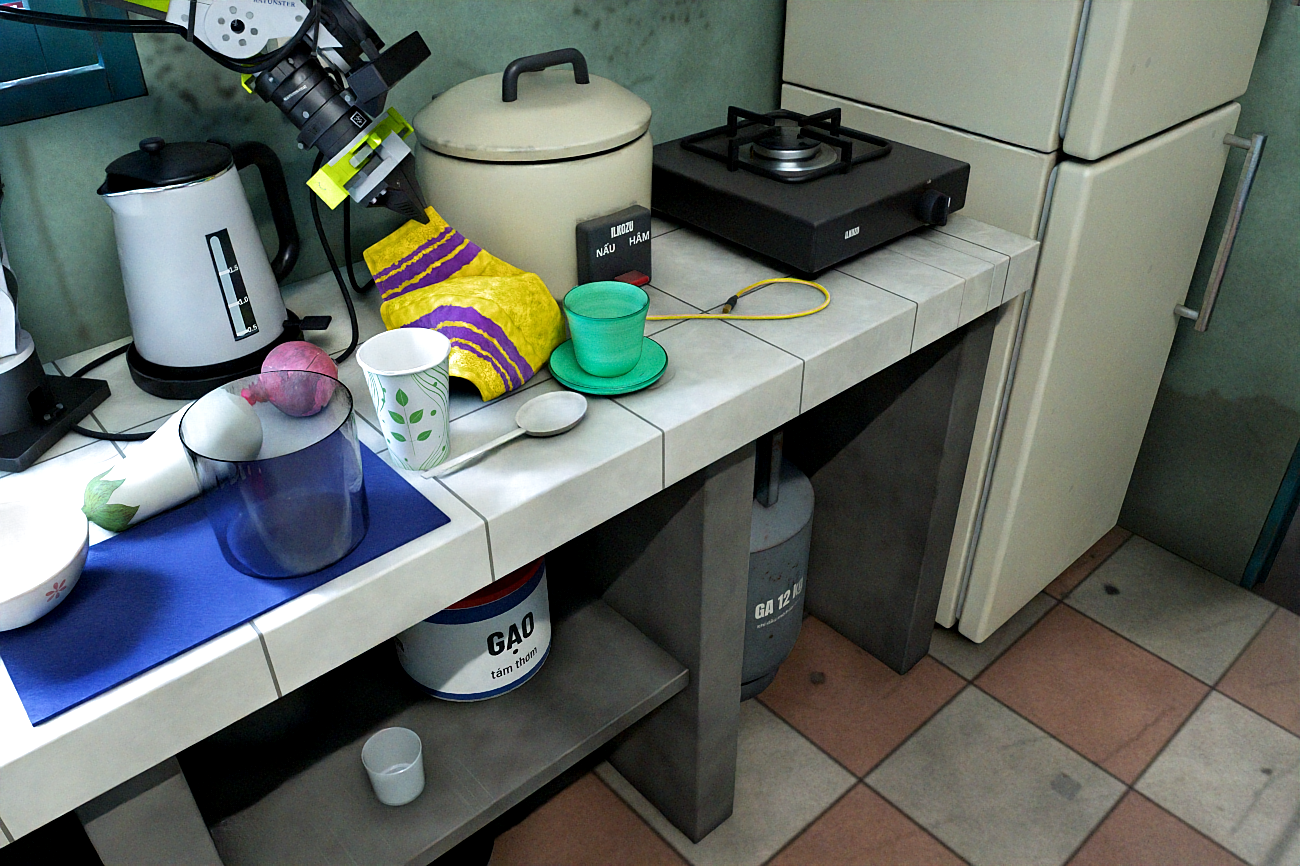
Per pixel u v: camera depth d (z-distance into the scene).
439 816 1.117
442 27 1.234
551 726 1.222
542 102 1.061
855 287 1.217
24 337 0.951
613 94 1.100
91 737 0.678
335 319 1.155
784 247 1.213
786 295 1.200
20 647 0.722
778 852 1.476
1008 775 1.584
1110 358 1.609
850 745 1.638
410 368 0.919
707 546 1.169
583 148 1.038
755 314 1.159
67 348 1.091
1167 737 1.640
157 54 1.029
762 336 1.116
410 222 1.004
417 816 1.116
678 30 1.487
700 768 1.391
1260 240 1.677
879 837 1.495
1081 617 1.876
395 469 0.912
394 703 1.252
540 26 1.327
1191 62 1.358
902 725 1.671
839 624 1.836
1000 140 1.377
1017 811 1.529
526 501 0.875
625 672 1.295
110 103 1.019
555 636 1.348
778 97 1.693
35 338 1.064
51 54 0.963
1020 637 1.835
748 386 1.028
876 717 1.685
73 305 1.077
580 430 0.963
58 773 0.672
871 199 1.226
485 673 1.230
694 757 1.381
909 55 1.422
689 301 1.187
